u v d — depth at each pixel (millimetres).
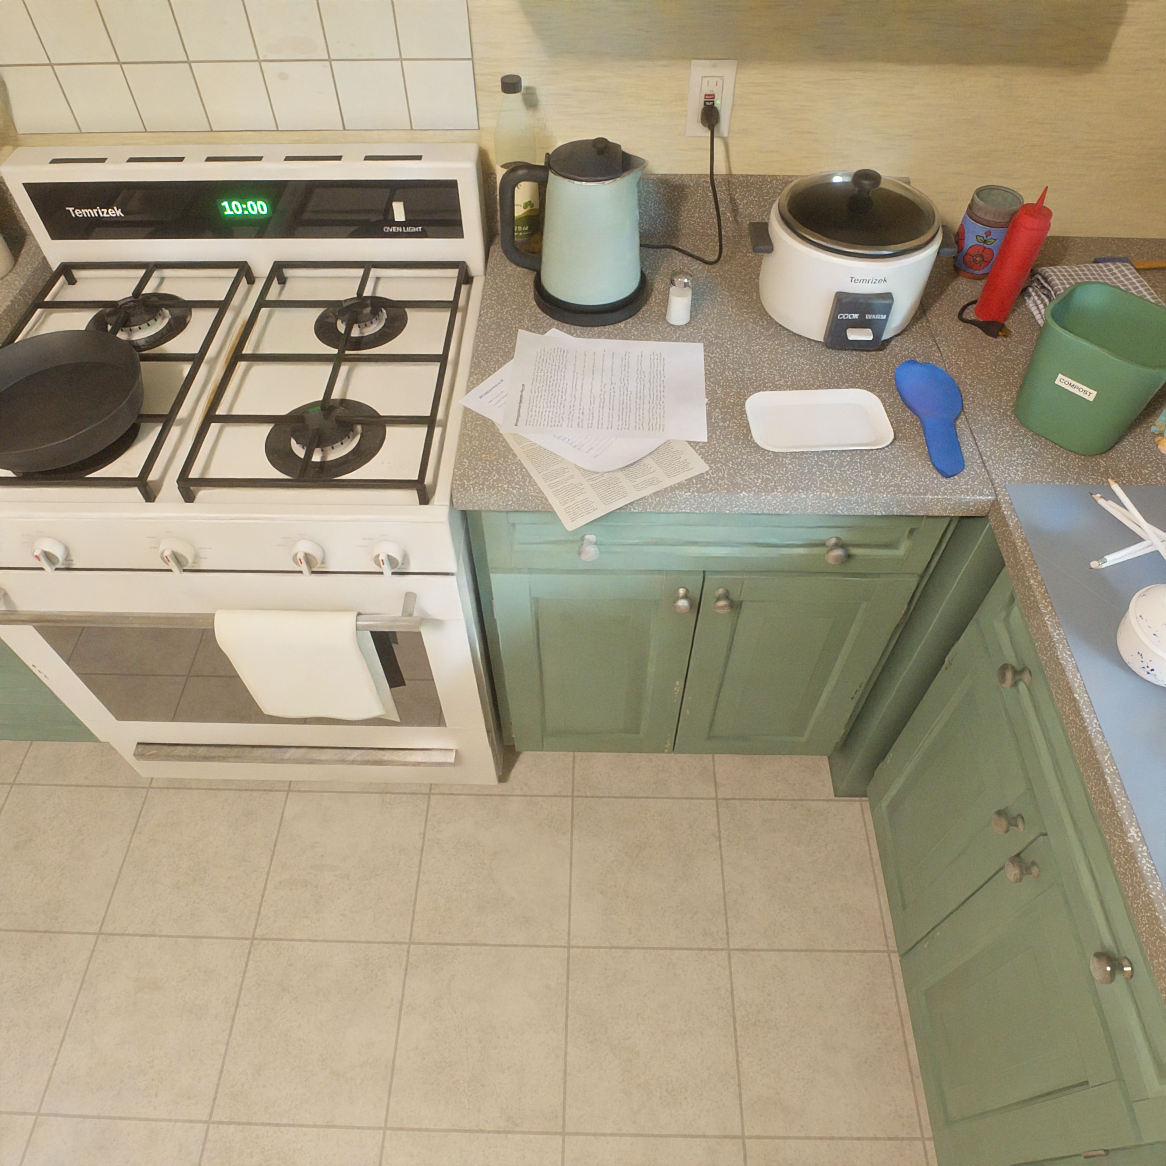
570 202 1164
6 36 1226
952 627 1281
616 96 1291
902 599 1297
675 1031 1509
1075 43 1214
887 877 1544
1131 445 1123
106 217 1358
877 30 1209
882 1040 1496
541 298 1296
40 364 1222
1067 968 950
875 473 1092
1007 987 1089
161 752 1599
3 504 1109
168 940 1607
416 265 1403
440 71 1261
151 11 1200
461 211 1343
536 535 1198
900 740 1491
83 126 1331
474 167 1289
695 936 1610
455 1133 1413
